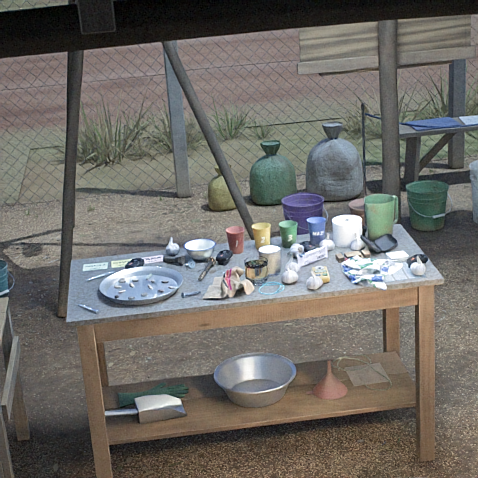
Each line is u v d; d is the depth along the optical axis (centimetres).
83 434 448.3
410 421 439.5
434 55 527.8
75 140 557.1
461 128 703.3
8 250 666.9
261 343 517.8
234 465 417.7
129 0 160.2
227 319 380.0
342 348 506.5
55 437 447.6
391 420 441.3
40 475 420.8
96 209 731.6
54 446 440.8
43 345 533.1
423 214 642.2
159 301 379.7
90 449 436.6
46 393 485.0
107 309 376.3
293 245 408.7
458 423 435.3
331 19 163.2
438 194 636.3
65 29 157.6
